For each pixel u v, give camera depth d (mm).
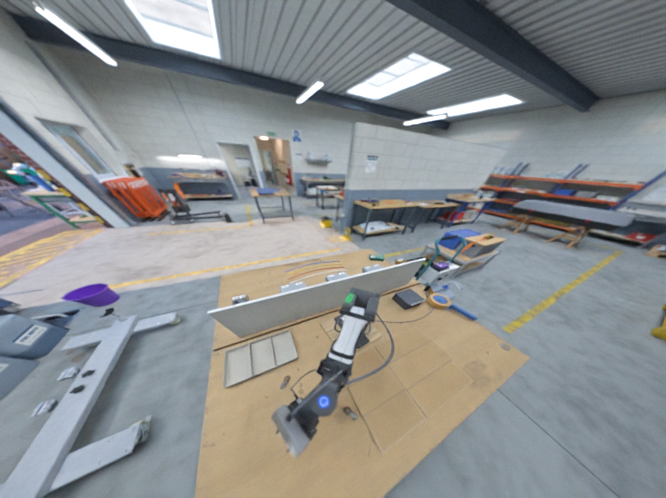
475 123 5774
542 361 1330
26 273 1887
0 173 5444
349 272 1140
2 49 2144
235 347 625
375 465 413
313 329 738
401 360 635
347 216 3264
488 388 575
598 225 3072
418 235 3665
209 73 3424
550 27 2042
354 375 581
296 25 2260
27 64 2385
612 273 2659
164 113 3959
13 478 642
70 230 2908
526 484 797
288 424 313
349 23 2173
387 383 565
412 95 4212
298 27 2329
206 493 366
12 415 901
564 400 1106
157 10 2514
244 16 2204
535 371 1259
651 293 2237
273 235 3217
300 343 678
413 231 3734
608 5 1769
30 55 2474
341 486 383
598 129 3903
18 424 874
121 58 2942
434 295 916
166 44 2842
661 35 2076
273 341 675
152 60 3075
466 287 2122
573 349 1439
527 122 4781
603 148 3923
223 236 3048
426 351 672
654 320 1799
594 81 3156
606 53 2402
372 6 1951
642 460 887
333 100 4528
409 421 484
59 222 3182
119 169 3557
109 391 1013
